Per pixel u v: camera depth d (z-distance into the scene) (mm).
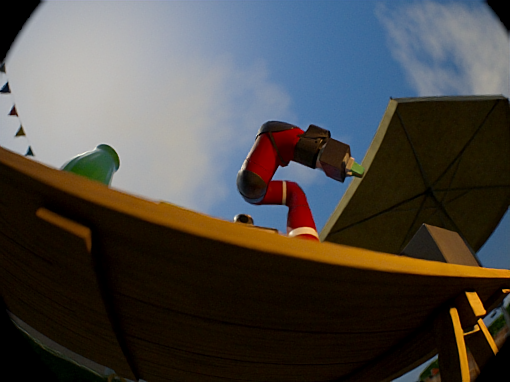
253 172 651
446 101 1496
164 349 371
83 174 381
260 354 365
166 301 275
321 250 247
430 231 559
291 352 364
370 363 444
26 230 221
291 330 318
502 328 3736
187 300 271
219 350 357
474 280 296
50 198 195
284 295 265
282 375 448
